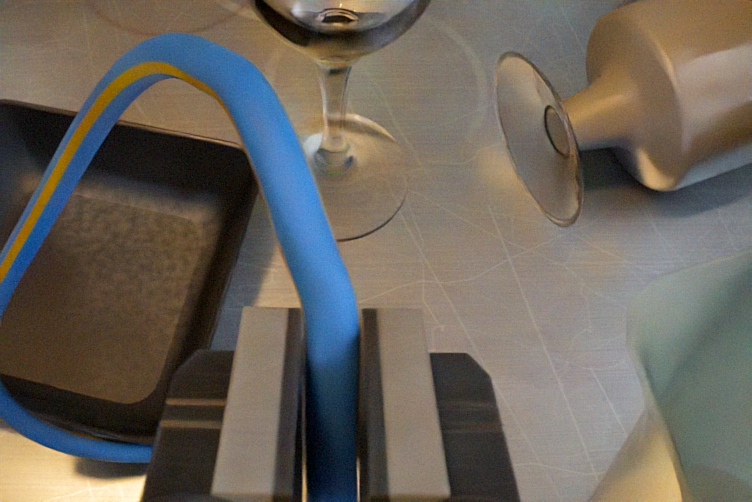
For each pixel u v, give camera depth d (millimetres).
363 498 104
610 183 356
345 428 115
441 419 104
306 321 113
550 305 332
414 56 378
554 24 389
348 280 113
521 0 394
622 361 324
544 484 303
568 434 311
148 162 335
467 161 357
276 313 115
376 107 366
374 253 338
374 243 340
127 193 340
